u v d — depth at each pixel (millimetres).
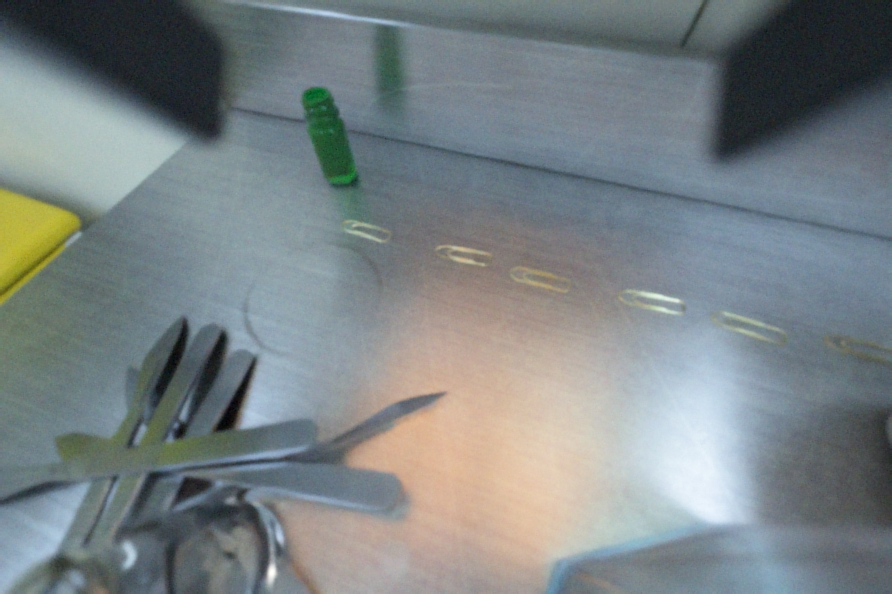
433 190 217
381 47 195
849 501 128
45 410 152
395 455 139
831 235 192
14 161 530
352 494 110
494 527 126
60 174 514
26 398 155
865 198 177
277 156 238
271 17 202
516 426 144
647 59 160
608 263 186
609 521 127
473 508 130
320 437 144
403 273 185
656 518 127
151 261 193
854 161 166
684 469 135
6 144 492
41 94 367
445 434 143
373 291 180
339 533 126
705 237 193
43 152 474
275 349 164
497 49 177
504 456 138
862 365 154
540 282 180
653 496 130
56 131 418
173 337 165
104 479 126
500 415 147
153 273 189
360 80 216
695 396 149
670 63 159
